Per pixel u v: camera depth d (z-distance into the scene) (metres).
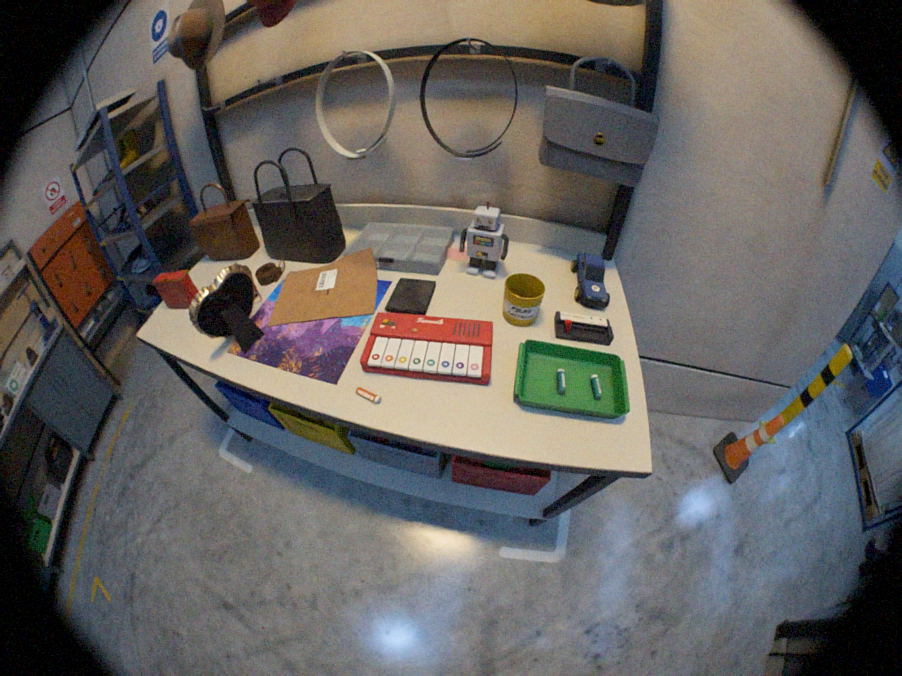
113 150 0.415
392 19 0.452
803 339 0.754
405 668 0.674
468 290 0.736
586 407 0.523
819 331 0.673
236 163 0.846
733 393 1.161
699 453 1.237
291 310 0.688
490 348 0.573
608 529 1.059
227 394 1.037
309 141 0.773
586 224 0.820
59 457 0.644
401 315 0.624
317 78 0.600
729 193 0.564
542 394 0.544
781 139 0.332
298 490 1.179
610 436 0.487
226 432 1.331
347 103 0.667
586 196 0.755
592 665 0.621
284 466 1.249
